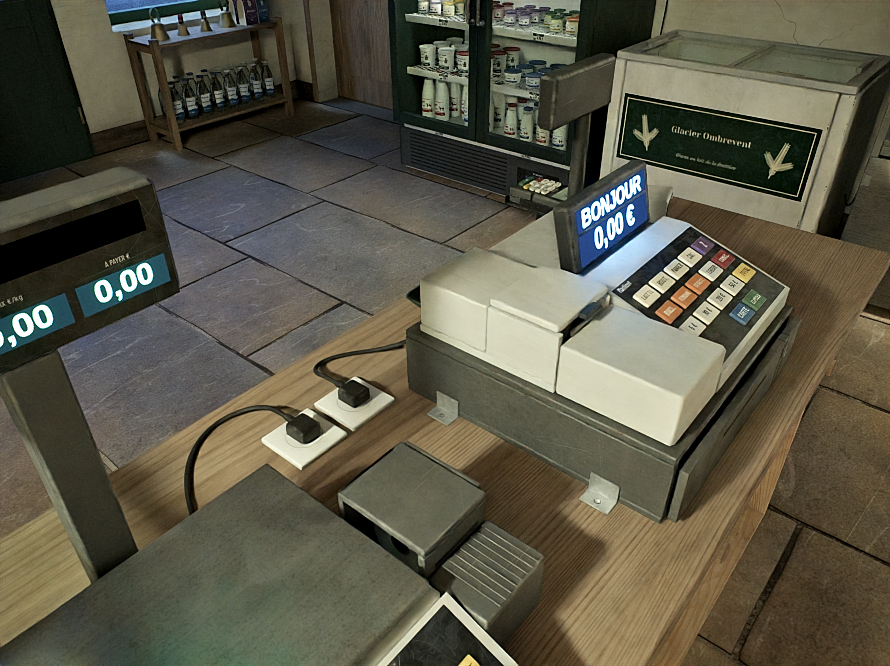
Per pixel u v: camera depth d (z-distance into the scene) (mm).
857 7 2934
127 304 549
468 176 3885
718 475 877
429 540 643
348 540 655
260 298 2970
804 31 3098
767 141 2781
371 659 578
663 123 3027
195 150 4542
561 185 1328
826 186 2717
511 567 661
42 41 3955
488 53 3438
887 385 2444
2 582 752
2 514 1983
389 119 5064
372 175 4147
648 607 722
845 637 1649
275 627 581
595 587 742
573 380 810
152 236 545
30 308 491
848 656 1610
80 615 592
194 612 593
